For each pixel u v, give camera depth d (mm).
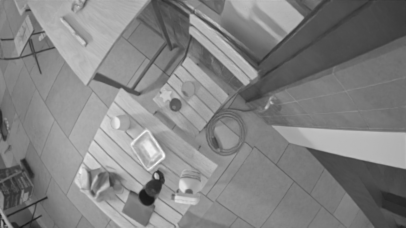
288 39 530
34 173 1433
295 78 652
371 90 307
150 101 1500
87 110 1493
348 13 267
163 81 1512
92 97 1503
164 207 741
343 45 332
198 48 1254
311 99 618
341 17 293
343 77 381
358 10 233
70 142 1469
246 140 1476
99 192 688
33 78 1522
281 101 873
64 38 722
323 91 513
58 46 719
